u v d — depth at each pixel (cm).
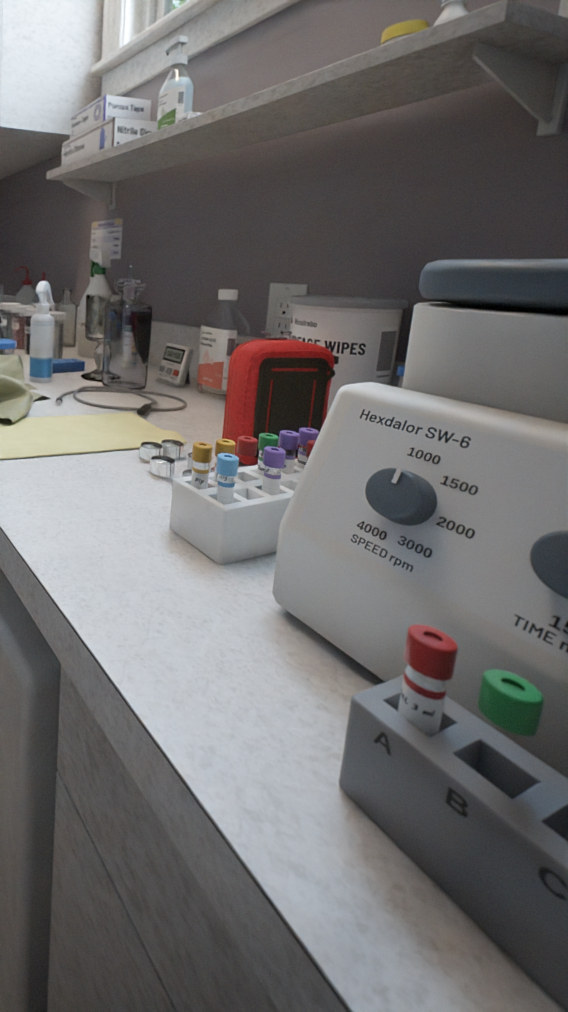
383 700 21.1
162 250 113.4
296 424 56.0
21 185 185.7
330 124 74.7
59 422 70.6
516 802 17.1
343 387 32.3
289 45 81.8
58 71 129.0
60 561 38.4
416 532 26.0
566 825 17.2
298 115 70.5
